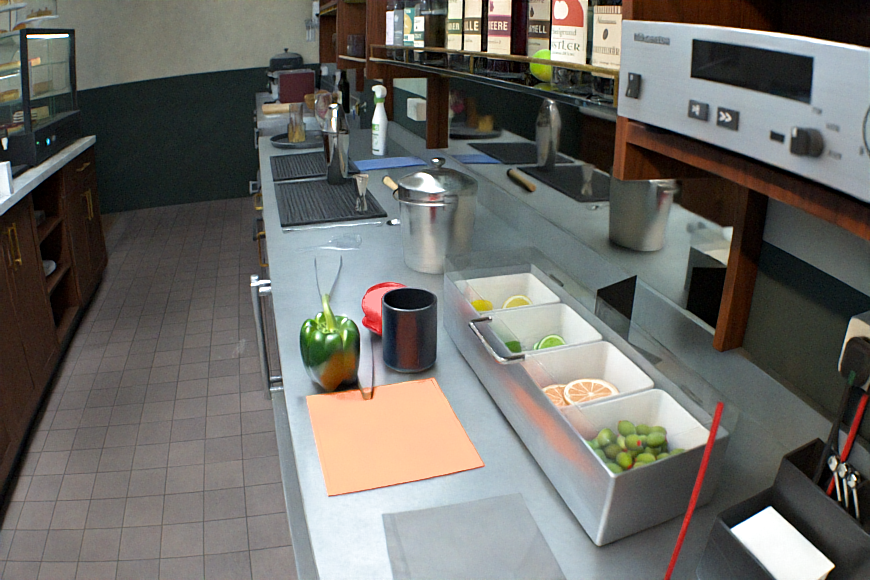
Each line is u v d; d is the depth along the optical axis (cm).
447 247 116.4
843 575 39.3
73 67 292.0
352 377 79.5
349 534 55.8
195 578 148.4
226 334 288.0
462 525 57.0
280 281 113.8
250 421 223.2
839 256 58.9
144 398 230.7
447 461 66.8
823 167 31.8
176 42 459.4
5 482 162.9
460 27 118.9
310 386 80.6
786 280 68.0
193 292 333.3
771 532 45.1
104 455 192.9
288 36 492.6
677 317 88.7
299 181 184.7
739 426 71.7
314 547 53.8
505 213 150.3
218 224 453.8
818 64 30.7
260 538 167.2
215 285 343.6
